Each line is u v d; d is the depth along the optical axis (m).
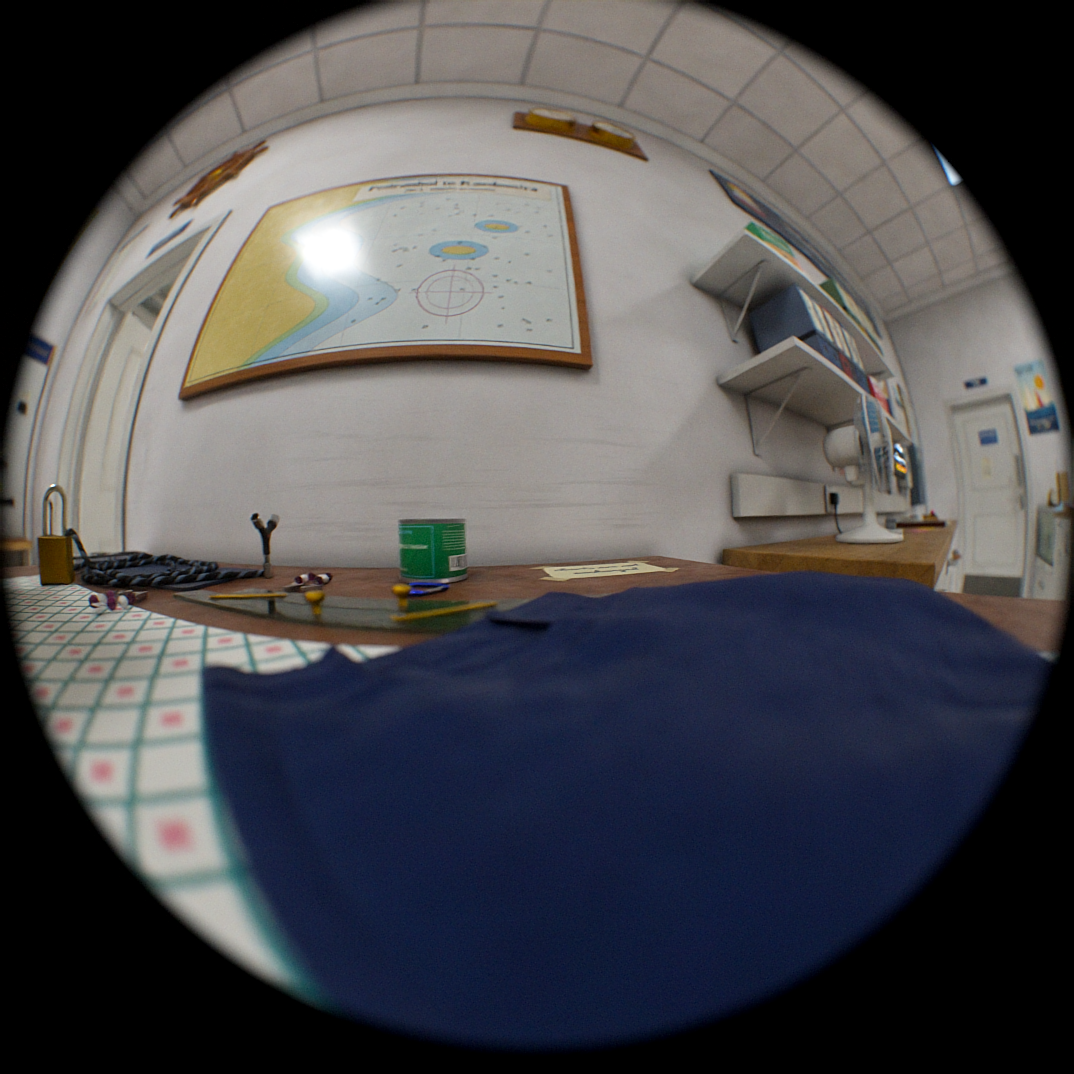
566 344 0.523
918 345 1.154
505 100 0.552
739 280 0.563
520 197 0.516
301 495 0.433
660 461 0.582
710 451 0.614
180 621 0.101
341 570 0.402
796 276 0.468
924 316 0.908
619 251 0.592
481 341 0.488
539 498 0.525
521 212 0.515
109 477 0.420
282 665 0.098
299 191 0.384
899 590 0.081
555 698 0.089
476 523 0.501
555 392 0.538
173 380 0.332
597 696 0.088
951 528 0.375
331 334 0.425
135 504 0.299
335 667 0.098
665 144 0.755
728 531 0.620
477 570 0.439
